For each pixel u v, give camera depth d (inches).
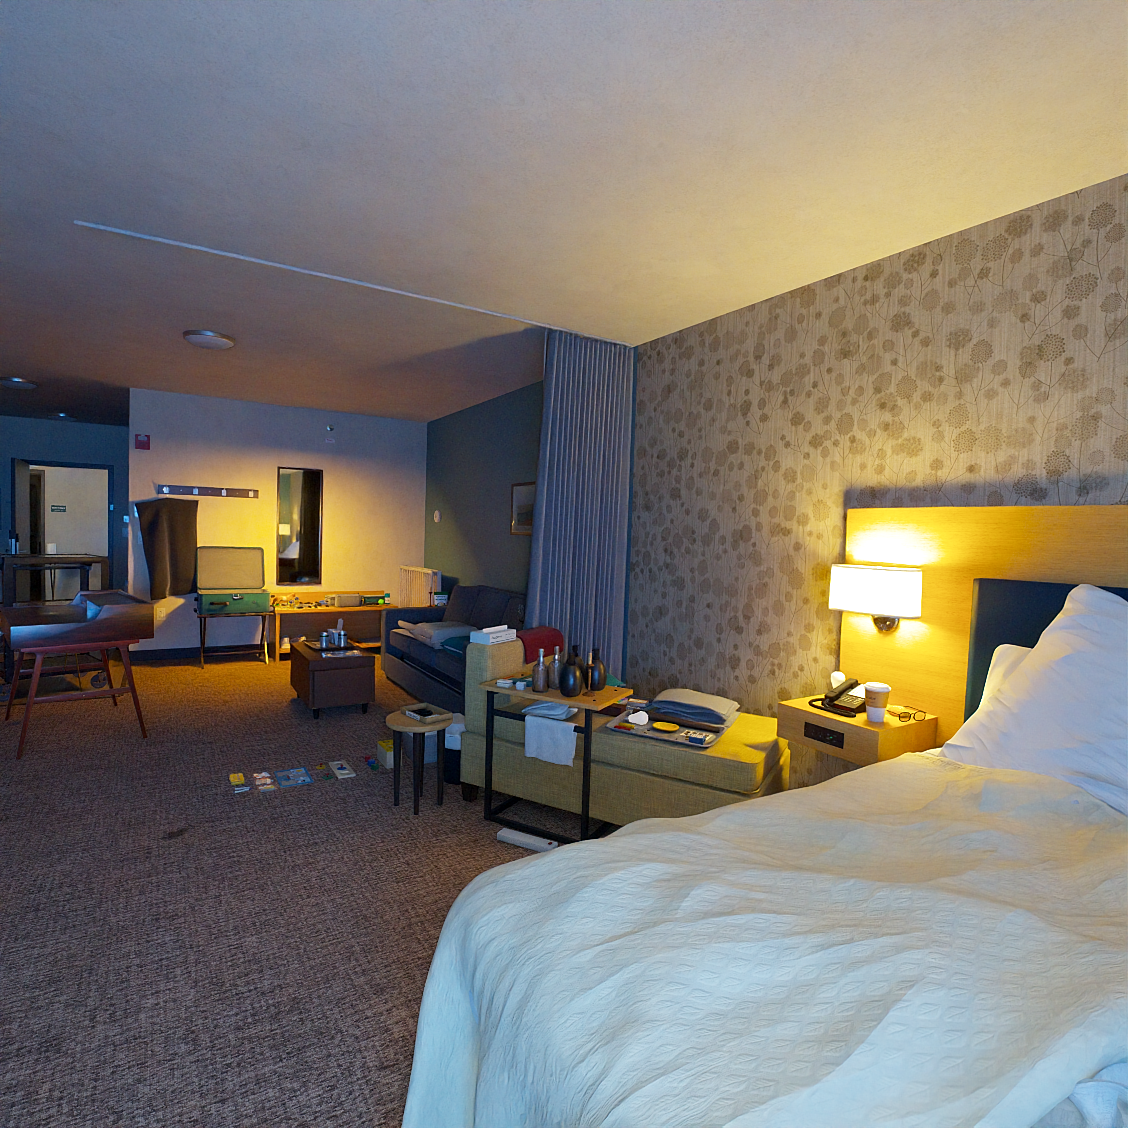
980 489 94.64
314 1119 55.21
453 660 174.80
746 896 44.07
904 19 57.21
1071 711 71.79
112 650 255.20
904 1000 32.73
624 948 39.55
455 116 74.27
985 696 86.12
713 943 38.59
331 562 273.98
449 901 90.45
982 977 34.23
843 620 112.06
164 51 63.94
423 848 105.51
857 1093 29.29
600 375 154.74
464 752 124.06
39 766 132.53
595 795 109.86
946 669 96.96
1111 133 71.25
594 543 158.98
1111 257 80.47
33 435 307.54
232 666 235.05
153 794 121.74
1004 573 90.10
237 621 255.57
